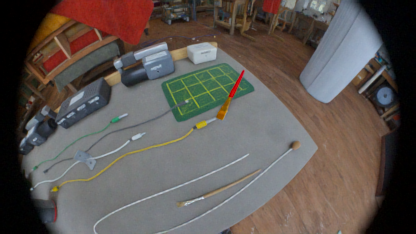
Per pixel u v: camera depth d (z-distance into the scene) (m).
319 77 0.954
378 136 0.793
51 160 0.187
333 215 0.457
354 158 0.685
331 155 0.739
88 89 0.273
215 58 0.424
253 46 1.785
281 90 1.159
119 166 0.213
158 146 0.244
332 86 0.872
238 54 1.557
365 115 1.036
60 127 0.257
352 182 0.560
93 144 0.232
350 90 1.387
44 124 0.197
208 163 0.227
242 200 0.188
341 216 0.428
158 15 3.567
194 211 0.177
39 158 0.176
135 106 0.304
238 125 0.275
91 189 0.174
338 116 0.993
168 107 0.301
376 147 0.700
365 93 1.472
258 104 0.311
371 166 0.584
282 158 0.229
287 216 0.536
